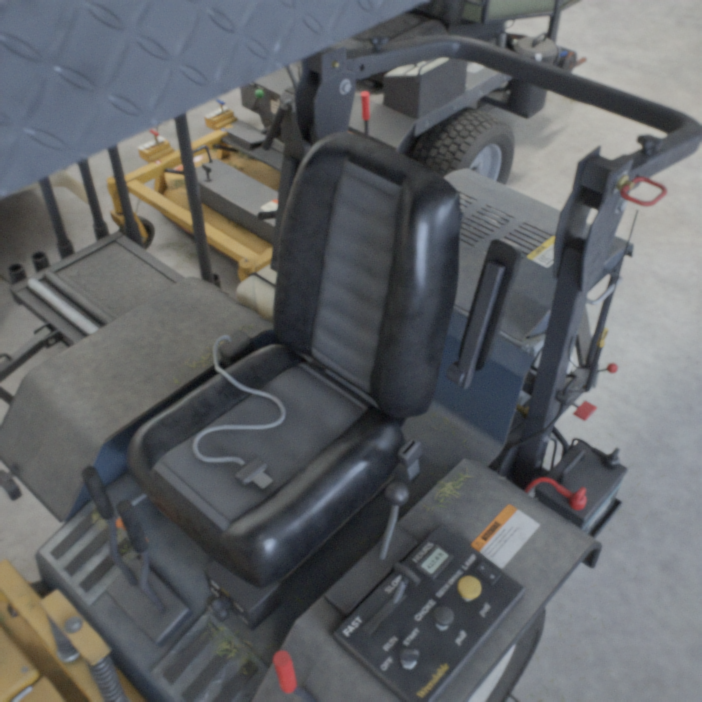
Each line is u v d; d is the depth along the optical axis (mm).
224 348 1827
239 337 1841
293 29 621
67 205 3423
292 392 1702
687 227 3273
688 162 3625
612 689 1937
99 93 521
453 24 3321
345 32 666
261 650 1514
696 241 3206
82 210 3396
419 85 2714
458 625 1377
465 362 1523
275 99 3126
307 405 1678
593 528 1909
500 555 1507
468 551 1480
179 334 1948
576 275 1496
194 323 1975
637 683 1947
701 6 4887
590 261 1452
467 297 1814
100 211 2834
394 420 1649
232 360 1828
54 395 1810
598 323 2169
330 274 1618
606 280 3037
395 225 1447
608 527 2262
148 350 1909
